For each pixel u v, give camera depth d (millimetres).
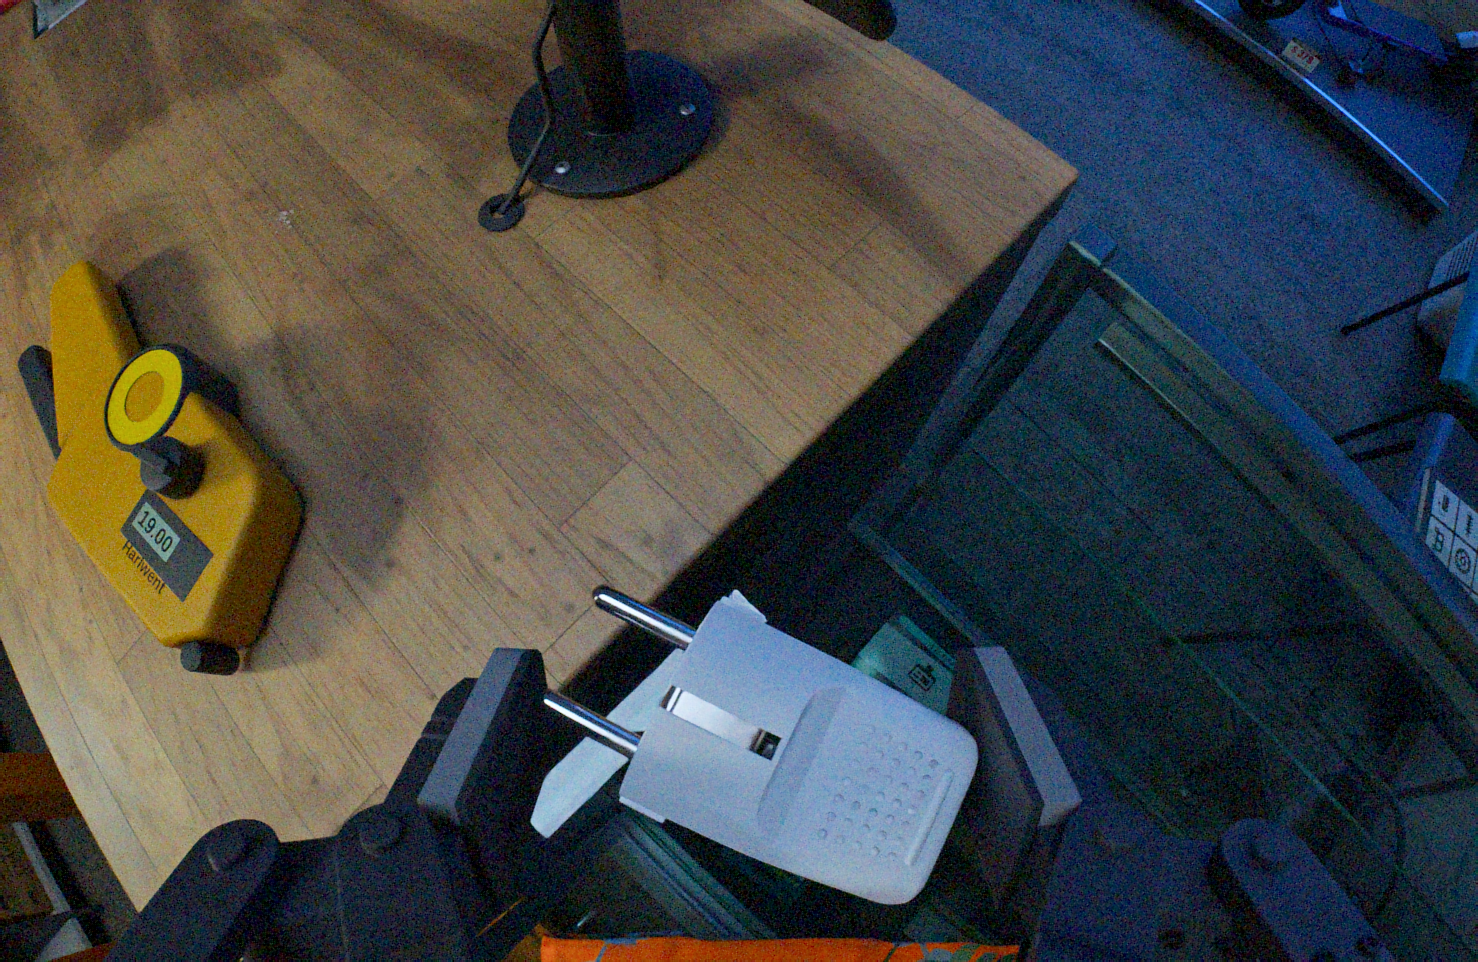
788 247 328
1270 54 1512
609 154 340
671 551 286
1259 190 1475
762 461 297
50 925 864
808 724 94
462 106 362
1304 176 1498
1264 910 57
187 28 408
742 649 97
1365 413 1294
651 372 309
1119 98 1554
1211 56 1627
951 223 333
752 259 326
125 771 254
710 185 340
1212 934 64
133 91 389
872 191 338
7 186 370
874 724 97
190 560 246
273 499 266
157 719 262
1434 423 825
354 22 393
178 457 243
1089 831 72
